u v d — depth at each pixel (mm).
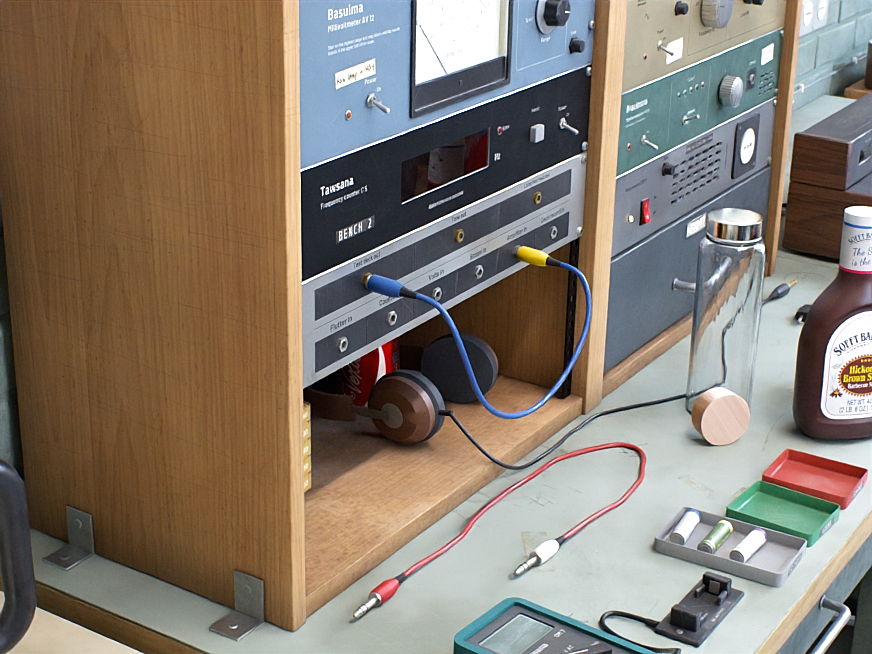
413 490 1455
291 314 1167
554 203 1525
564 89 1490
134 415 1290
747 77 1889
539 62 1437
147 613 1288
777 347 1852
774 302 1991
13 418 1390
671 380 1755
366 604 1290
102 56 1187
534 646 1201
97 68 1193
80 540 1375
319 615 1292
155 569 1335
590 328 1627
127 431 1301
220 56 1123
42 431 1362
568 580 1351
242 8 1099
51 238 1280
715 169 1923
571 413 1642
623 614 1294
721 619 1292
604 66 1526
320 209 1193
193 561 1305
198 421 1250
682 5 1663
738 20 1825
